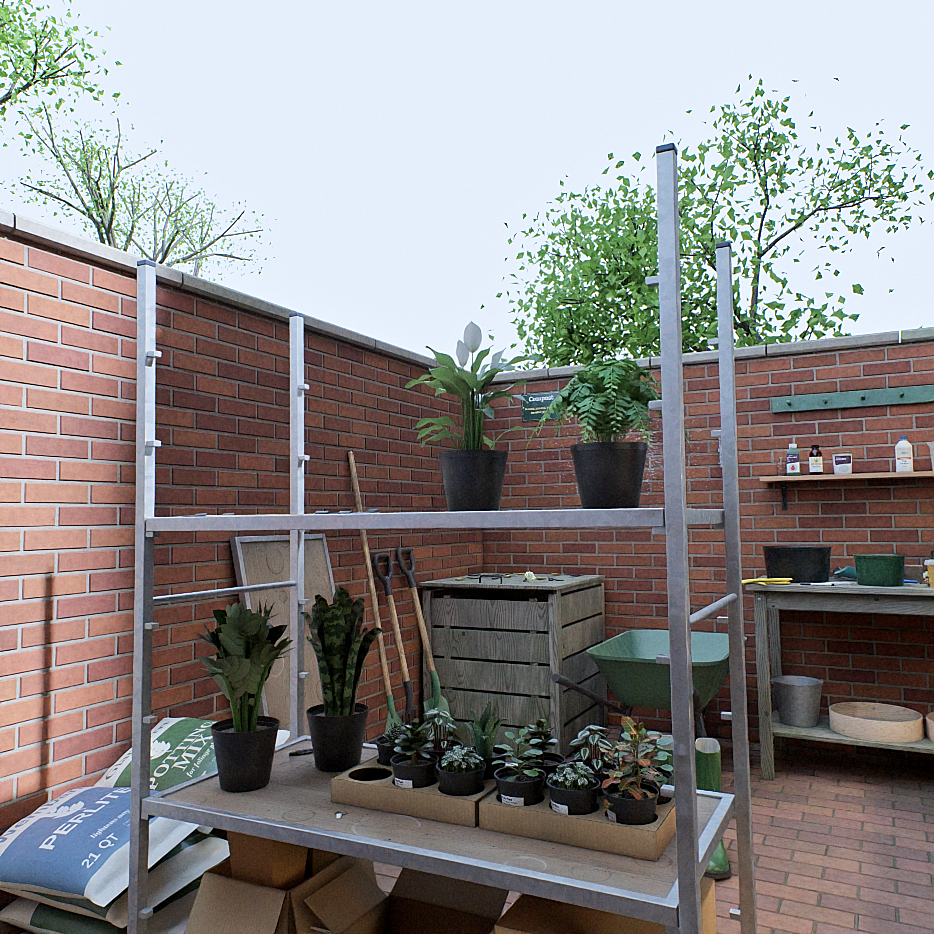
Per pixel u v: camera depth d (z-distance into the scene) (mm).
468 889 1822
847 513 4056
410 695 3806
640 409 1482
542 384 4833
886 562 3476
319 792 1781
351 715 1916
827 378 4125
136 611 1780
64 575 2438
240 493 3104
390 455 4065
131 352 2682
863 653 3997
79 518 2486
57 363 2441
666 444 1267
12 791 2275
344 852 1507
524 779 1586
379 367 4008
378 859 1473
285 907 1739
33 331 2379
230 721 1905
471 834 1532
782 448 4207
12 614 2289
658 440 4499
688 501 4411
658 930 1438
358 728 1937
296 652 2227
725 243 1751
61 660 2416
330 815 1642
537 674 3939
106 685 2552
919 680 3887
